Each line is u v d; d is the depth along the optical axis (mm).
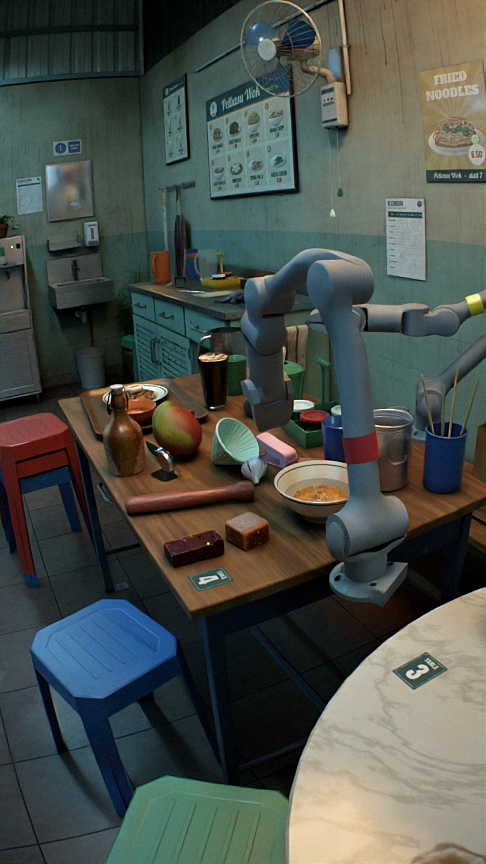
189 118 3364
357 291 735
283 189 2554
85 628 1169
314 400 1654
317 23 2001
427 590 1903
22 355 3984
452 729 537
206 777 1203
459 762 487
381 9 1653
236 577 872
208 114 3071
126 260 4537
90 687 992
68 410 1675
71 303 4067
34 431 1986
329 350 2542
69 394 4347
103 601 1266
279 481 1048
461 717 552
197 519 1050
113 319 4474
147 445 1295
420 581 1959
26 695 1463
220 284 2973
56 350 4483
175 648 1113
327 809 454
